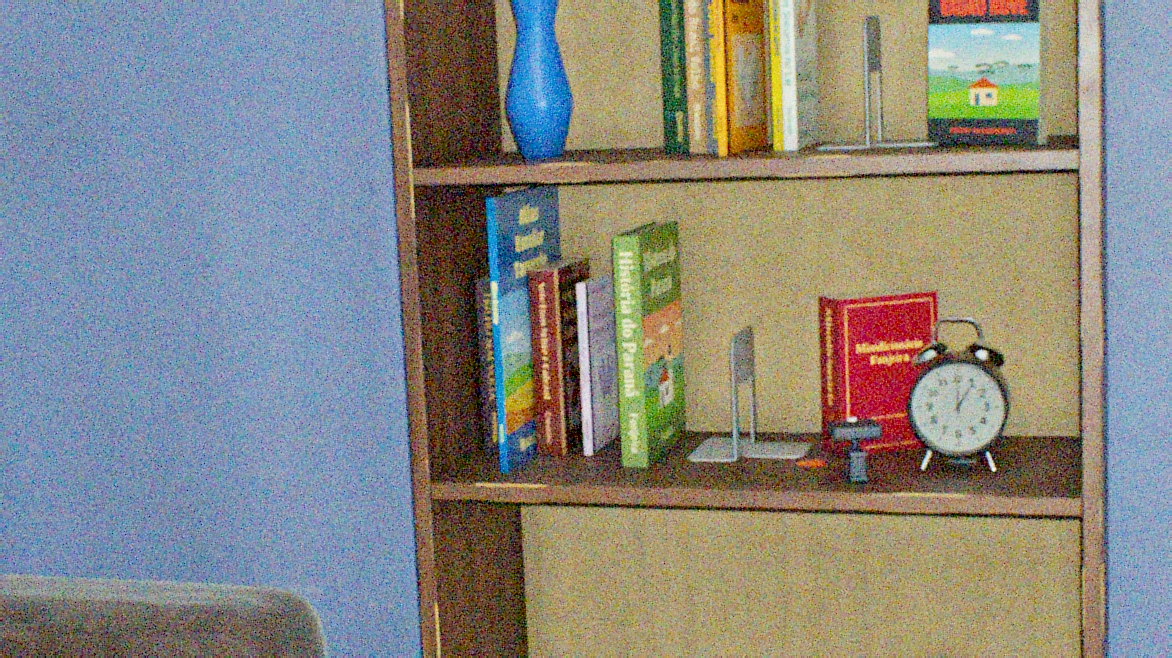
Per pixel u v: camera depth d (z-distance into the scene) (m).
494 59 2.085
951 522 2.025
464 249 1.993
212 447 2.284
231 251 2.237
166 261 2.264
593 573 2.154
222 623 2.073
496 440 2.020
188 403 2.284
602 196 2.084
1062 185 1.939
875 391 1.924
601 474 1.895
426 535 1.903
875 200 1.998
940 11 1.803
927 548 2.037
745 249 2.046
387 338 2.195
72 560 2.366
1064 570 1.998
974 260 1.977
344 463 2.235
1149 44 1.902
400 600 2.241
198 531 2.307
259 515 2.279
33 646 2.115
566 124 1.935
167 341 2.280
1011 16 1.761
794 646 2.097
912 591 2.049
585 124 2.078
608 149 2.050
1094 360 1.686
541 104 1.912
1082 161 1.664
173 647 2.068
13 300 2.335
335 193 2.187
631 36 2.048
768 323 2.051
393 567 2.237
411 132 1.850
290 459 2.255
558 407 1.989
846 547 2.063
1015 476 1.803
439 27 1.924
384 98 2.152
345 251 2.194
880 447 1.933
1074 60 1.917
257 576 2.292
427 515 1.900
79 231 2.293
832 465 1.888
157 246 2.265
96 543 2.352
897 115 1.978
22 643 2.120
